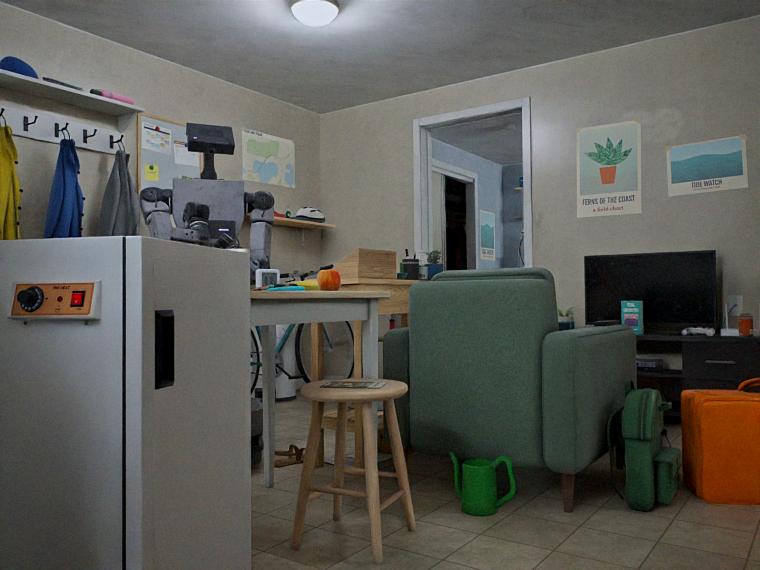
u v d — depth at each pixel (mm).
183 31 3743
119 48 3908
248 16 3553
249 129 4772
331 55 4132
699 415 2218
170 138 4182
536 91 4340
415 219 4863
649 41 3929
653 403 2148
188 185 2655
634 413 2144
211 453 1360
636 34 3848
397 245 4970
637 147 3959
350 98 5020
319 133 5428
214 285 1383
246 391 1532
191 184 2658
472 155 6986
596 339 2237
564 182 4220
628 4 3452
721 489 2189
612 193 4041
